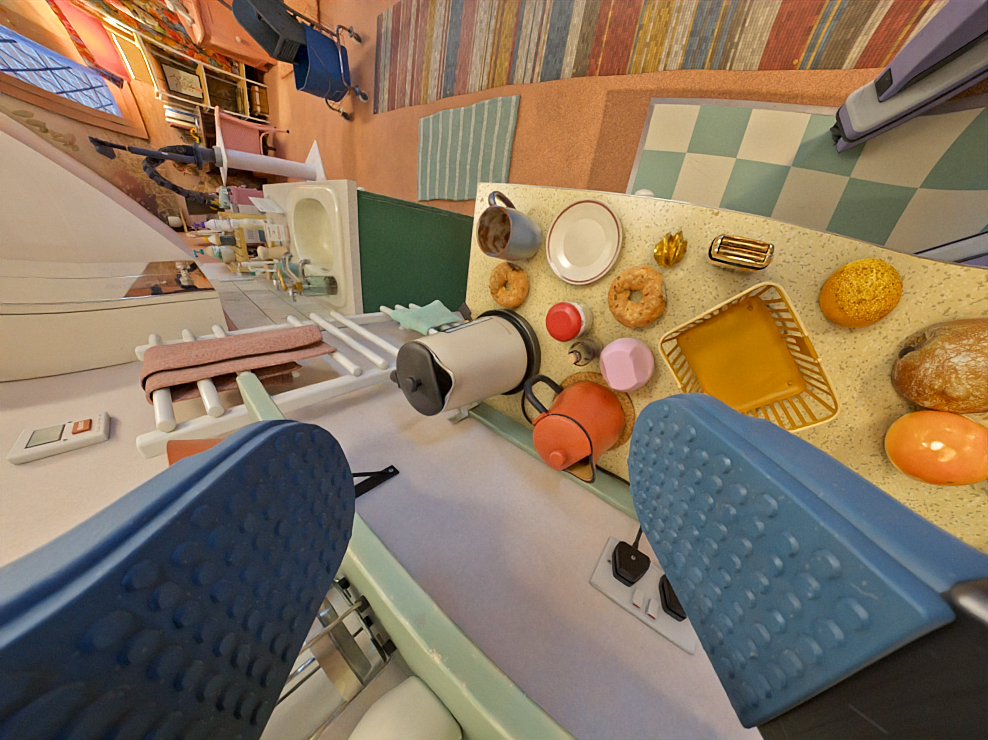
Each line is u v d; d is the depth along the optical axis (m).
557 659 0.270
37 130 1.913
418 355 0.383
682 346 0.375
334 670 0.150
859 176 0.653
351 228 0.847
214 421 0.374
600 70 0.957
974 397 0.184
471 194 1.504
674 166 0.944
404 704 0.156
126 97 2.104
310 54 1.414
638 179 1.029
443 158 1.541
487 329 0.466
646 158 0.987
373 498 0.404
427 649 0.127
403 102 1.579
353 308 0.980
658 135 0.936
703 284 0.342
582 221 0.404
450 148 1.490
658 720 0.229
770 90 0.705
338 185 0.809
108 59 1.865
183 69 2.290
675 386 0.403
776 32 0.641
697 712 0.236
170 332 0.594
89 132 2.058
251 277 1.312
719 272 0.328
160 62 2.080
